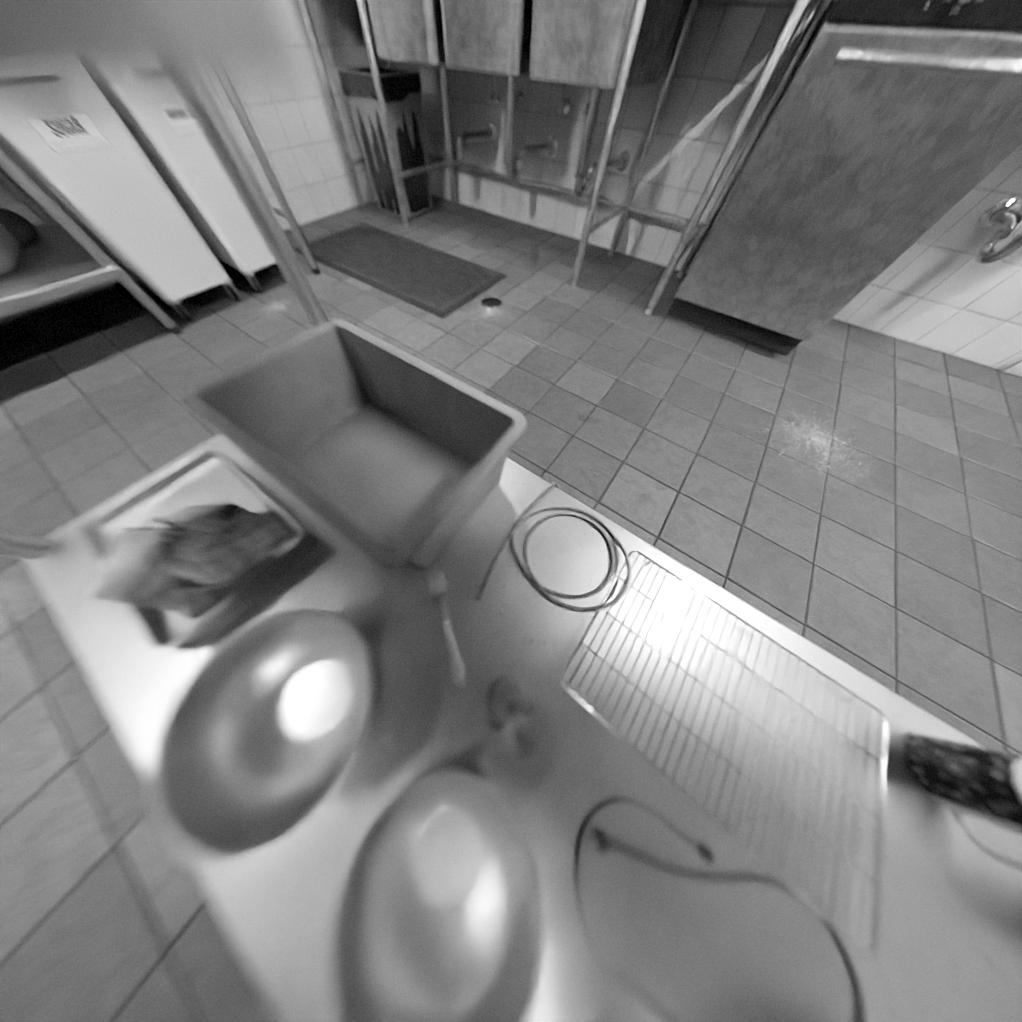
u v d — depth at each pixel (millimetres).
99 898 455
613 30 899
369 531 418
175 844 260
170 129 949
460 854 322
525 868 290
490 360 1178
